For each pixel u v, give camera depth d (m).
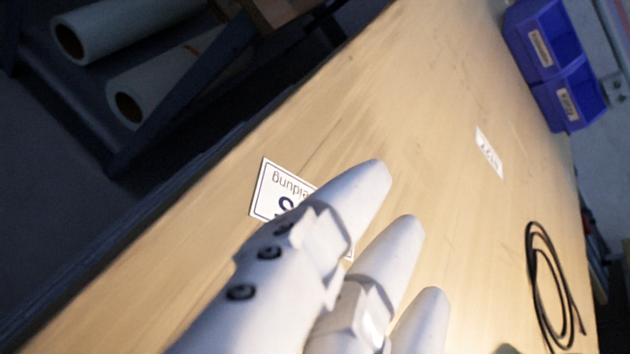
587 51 1.407
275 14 0.438
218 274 0.161
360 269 0.076
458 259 0.328
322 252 0.060
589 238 1.551
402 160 0.309
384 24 0.367
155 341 0.134
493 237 0.405
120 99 0.815
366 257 0.080
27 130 0.823
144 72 0.788
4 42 0.739
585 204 1.781
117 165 0.854
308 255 0.058
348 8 1.720
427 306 0.089
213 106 1.223
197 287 0.152
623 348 1.923
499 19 0.852
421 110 0.368
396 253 0.082
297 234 0.054
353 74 0.294
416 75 0.386
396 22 0.391
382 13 0.374
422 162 0.334
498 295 0.368
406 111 0.342
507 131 0.586
